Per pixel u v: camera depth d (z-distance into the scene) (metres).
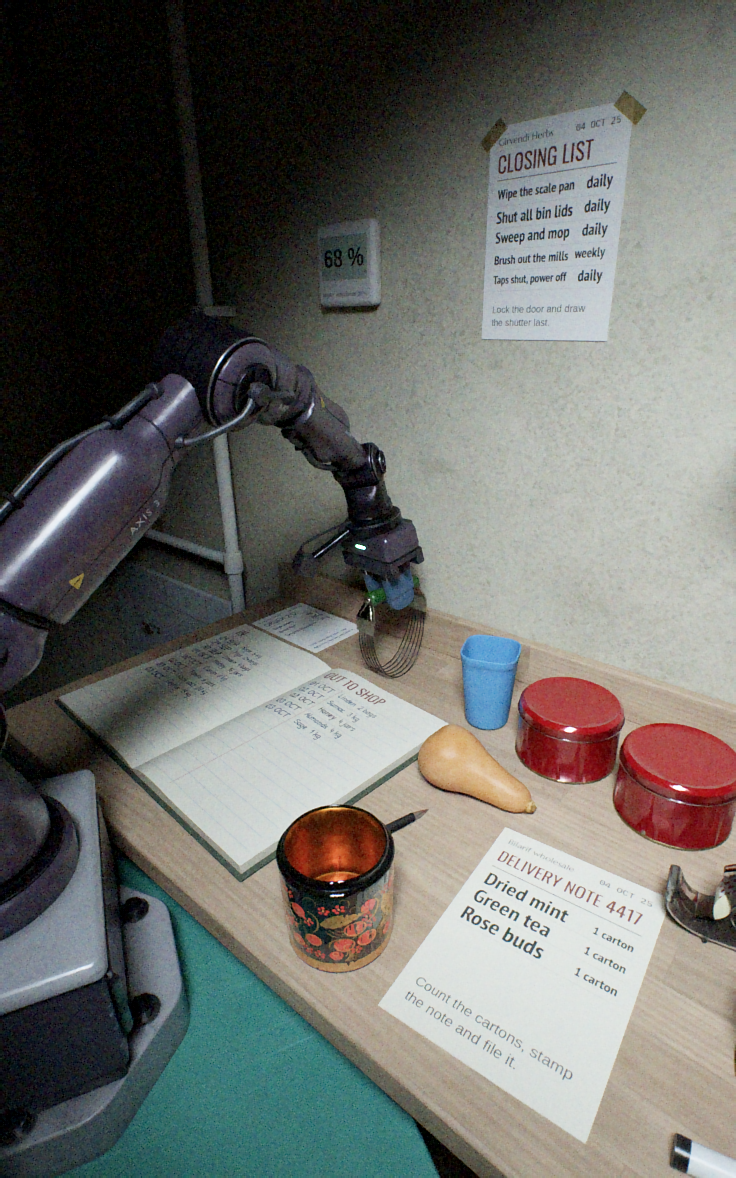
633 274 0.616
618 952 0.480
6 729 0.392
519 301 0.695
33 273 1.273
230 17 0.820
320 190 0.817
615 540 0.715
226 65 0.849
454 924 0.506
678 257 0.587
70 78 1.070
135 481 0.404
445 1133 0.386
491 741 0.727
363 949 0.465
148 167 1.014
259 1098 0.465
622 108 0.575
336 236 0.800
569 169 0.620
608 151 0.594
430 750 0.628
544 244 0.659
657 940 0.490
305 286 0.885
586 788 0.652
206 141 0.916
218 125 0.892
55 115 1.130
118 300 1.186
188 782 0.646
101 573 0.418
